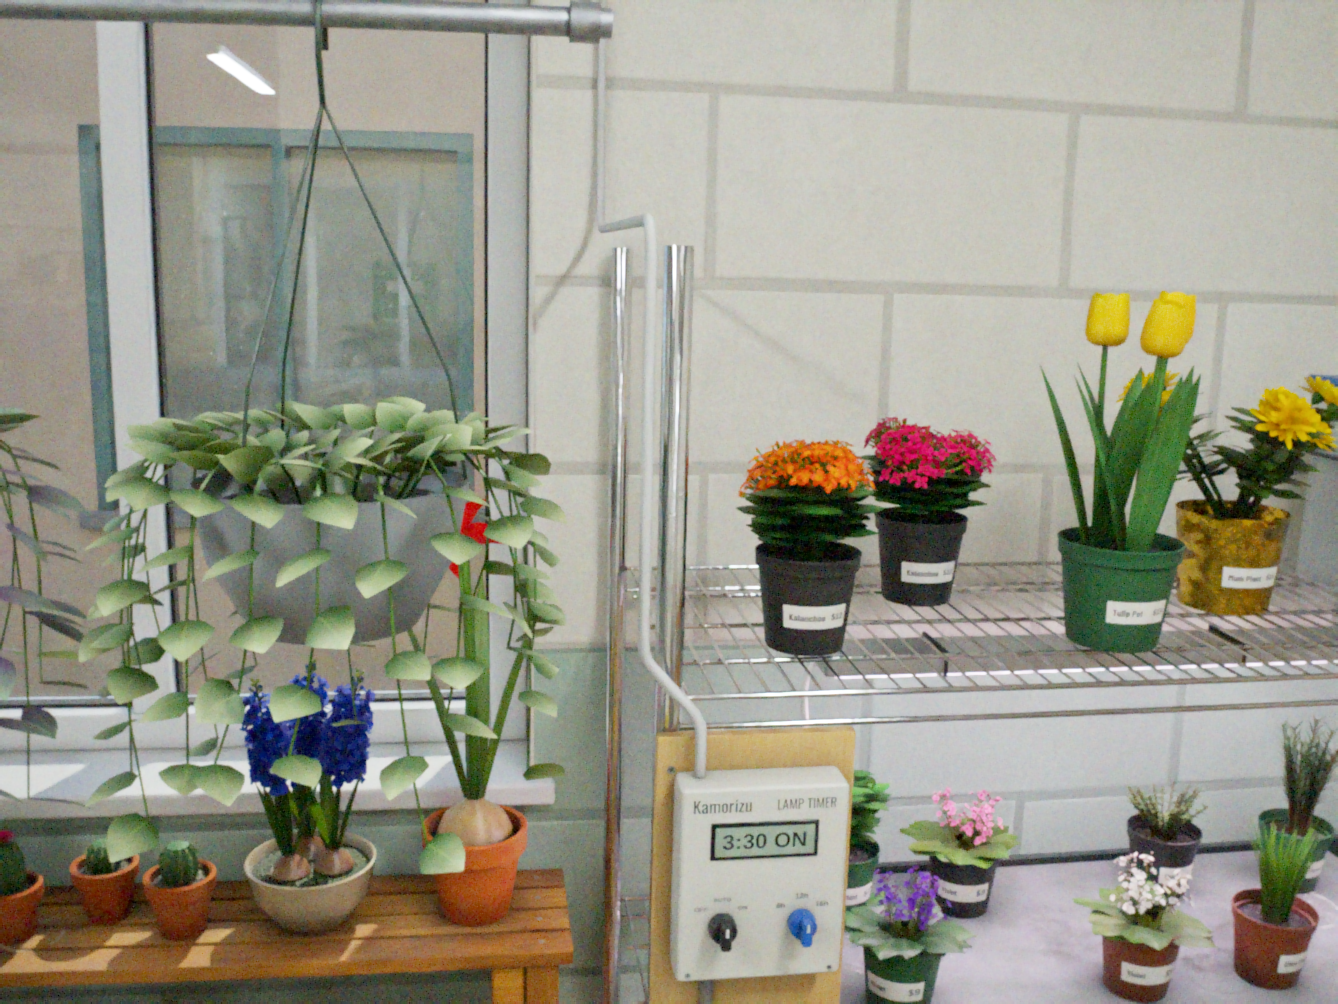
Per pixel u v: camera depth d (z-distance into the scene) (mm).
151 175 1516
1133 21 1499
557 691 1560
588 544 1528
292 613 888
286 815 1404
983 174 1510
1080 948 1419
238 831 1537
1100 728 1680
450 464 959
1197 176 1548
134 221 1497
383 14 882
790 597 1175
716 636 1574
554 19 899
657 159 1451
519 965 1396
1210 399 1611
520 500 1631
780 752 1078
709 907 1051
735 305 1498
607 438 1507
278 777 1367
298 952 1378
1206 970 1374
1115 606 1205
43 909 1445
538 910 1486
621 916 1607
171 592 1618
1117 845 1720
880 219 1502
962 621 1346
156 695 1613
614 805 1559
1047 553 1619
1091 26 1493
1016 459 1586
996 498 1593
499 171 1547
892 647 1341
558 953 1399
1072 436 1591
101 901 1405
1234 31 1519
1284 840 1533
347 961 1366
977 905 1479
